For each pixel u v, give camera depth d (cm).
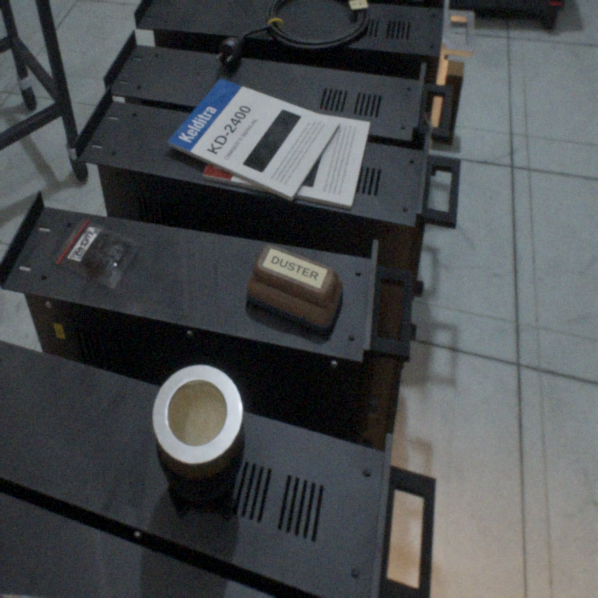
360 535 61.4
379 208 87.6
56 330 87.7
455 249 146.2
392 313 94.2
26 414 73.9
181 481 58.8
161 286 83.5
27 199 174.1
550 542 105.9
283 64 111.3
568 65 182.7
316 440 67.9
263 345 76.4
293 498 76.7
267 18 118.0
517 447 116.2
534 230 147.0
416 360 129.7
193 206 97.5
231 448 57.9
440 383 125.9
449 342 131.3
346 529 61.9
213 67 113.3
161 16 126.4
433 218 84.4
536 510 109.1
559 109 171.6
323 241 91.6
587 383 122.3
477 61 188.8
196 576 60.8
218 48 120.8
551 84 178.4
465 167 162.2
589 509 108.3
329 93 111.1
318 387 77.6
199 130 99.9
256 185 91.8
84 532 64.7
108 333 84.6
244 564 60.7
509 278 139.5
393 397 103.8
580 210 149.0
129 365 87.2
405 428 121.0
